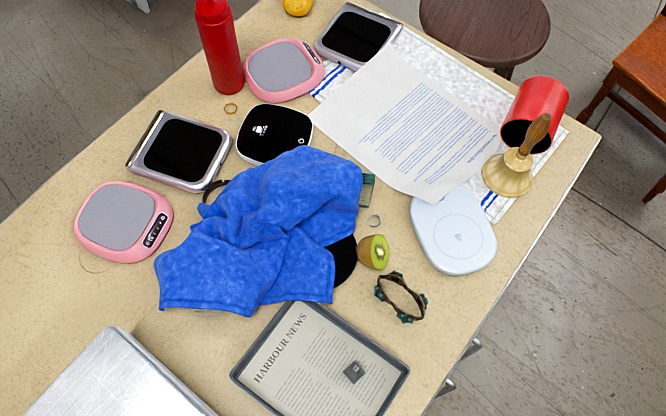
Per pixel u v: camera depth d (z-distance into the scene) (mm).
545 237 1802
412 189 806
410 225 794
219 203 741
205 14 738
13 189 1830
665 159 1963
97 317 720
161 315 723
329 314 713
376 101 891
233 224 715
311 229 762
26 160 1884
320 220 763
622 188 1898
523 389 1575
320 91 899
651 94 1547
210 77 911
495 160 819
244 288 682
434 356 708
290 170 741
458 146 855
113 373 601
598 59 2177
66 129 1947
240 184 740
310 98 897
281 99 880
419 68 927
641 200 1878
